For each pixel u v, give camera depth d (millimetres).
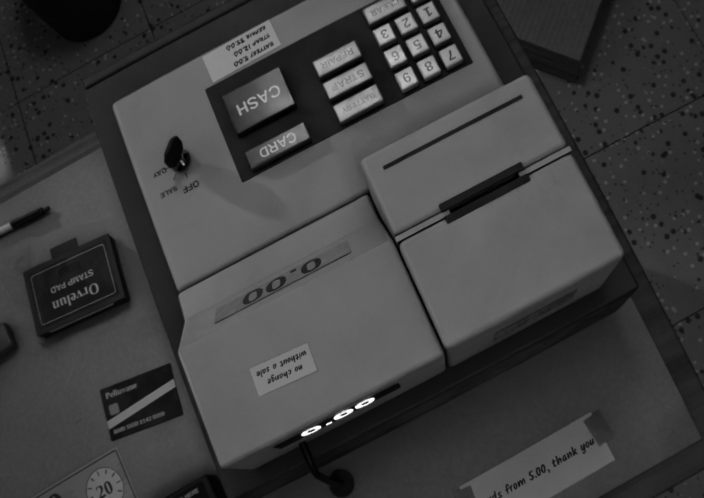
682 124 1782
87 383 857
